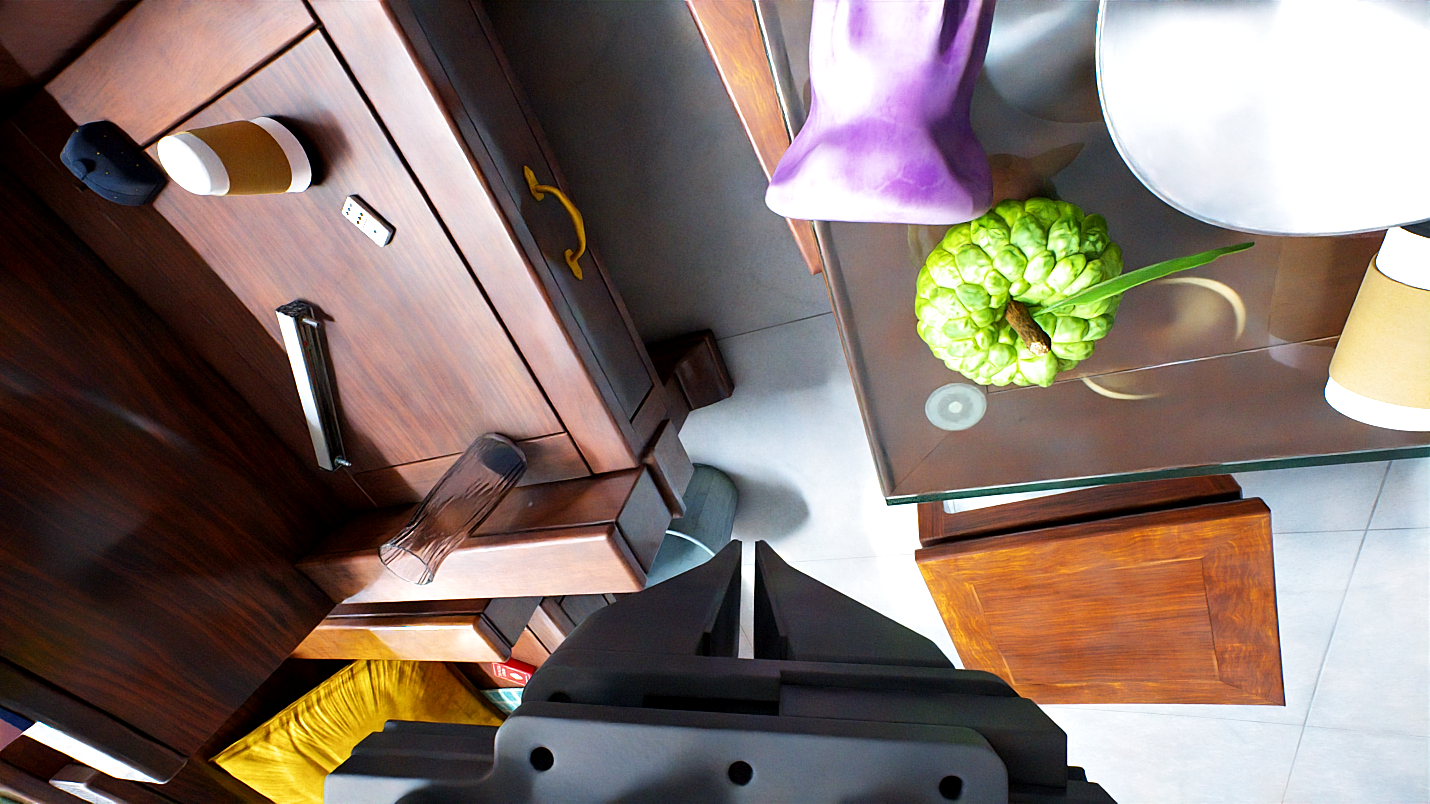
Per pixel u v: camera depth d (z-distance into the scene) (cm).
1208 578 59.4
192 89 55.1
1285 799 138.7
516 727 5.5
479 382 69.2
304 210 60.3
